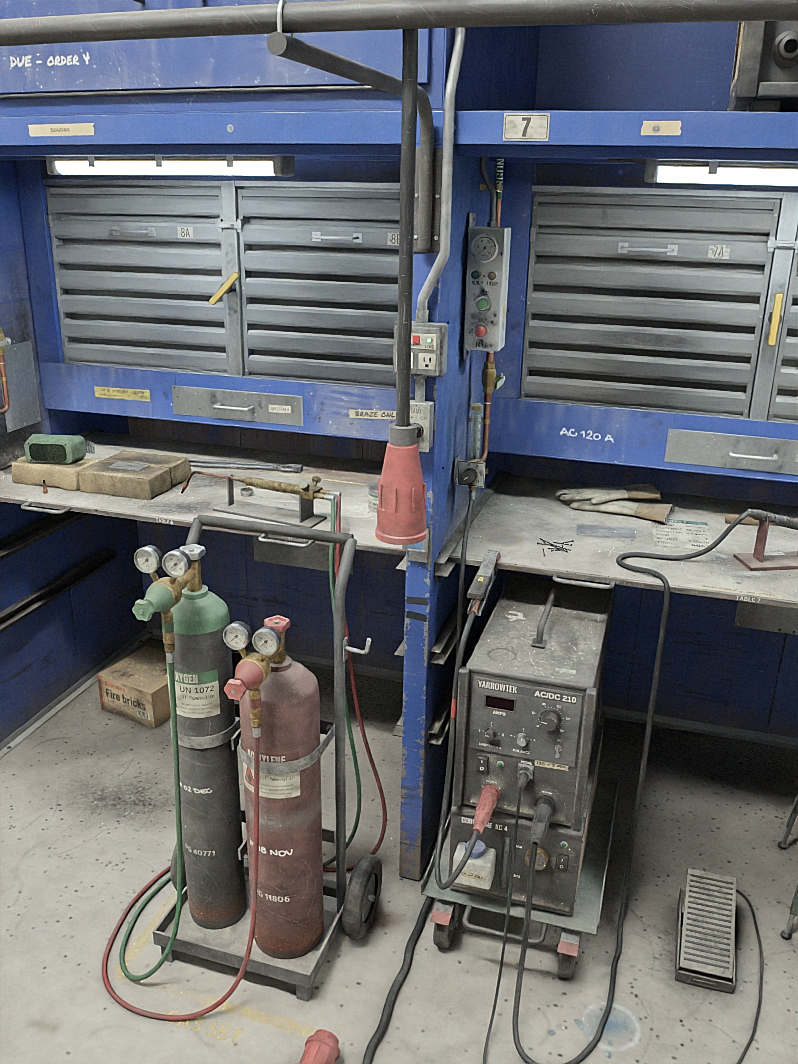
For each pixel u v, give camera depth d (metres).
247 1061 1.892
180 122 1.888
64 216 2.719
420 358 1.849
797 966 2.149
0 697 2.888
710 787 2.810
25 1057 1.884
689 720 3.115
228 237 2.529
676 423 2.333
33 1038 1.928
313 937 2.083
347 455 3.163
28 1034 1.937
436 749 2.412
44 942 2.181
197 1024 1.975
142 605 1.705
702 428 2.317
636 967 2.145
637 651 3.088
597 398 2.388
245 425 2.712
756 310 2.199
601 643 2.042
